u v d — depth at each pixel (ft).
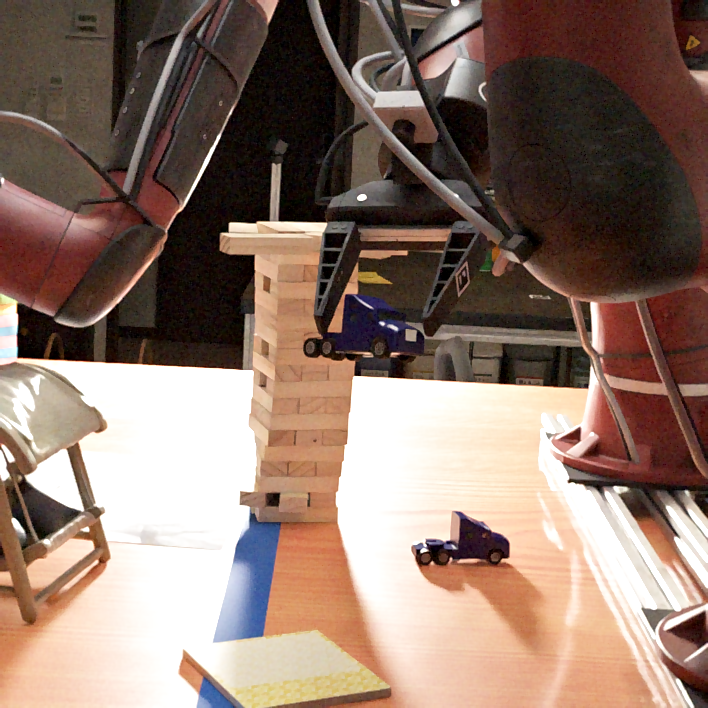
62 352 14.435
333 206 3.349
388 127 3.285
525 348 18.387
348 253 3.283
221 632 3.668
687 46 3.485
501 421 6.181
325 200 3.471
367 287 11.241
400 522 4.674
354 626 3.759
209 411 6.070
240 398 6.348
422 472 5.295
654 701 3.395
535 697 3.380
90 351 18.720
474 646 3.669
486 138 3.399
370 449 5.586
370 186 3.373
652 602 3.755
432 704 3.311
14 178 18.713
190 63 4.138
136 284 24.883
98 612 3.760
